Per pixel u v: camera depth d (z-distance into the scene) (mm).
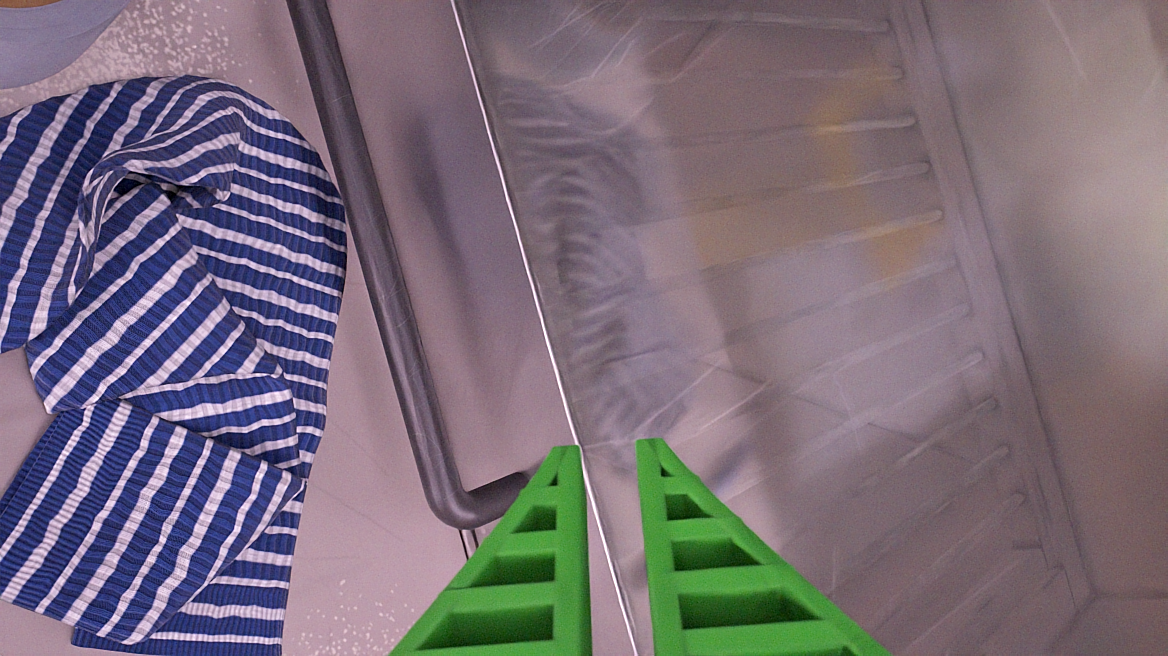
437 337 451
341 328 437
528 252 403
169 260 363
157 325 358
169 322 360
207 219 394
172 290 361
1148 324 873
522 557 124
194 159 361
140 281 357
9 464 337
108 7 348
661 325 361
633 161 355
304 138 439
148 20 404
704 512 128
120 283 354
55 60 354
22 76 354
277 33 445
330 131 396
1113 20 848
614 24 349
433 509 397
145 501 351
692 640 107
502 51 391
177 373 359
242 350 374
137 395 358
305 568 403
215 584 372
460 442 454
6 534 328
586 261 378
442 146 423
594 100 363
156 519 350
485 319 425
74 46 351
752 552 119
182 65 410
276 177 424
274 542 391
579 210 379
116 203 365
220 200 371
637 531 390
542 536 125
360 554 421
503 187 401
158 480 355
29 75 356
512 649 108
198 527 354
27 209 346
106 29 391
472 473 452
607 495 398
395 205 455
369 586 421
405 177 445
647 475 135
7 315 332
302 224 427
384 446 440
